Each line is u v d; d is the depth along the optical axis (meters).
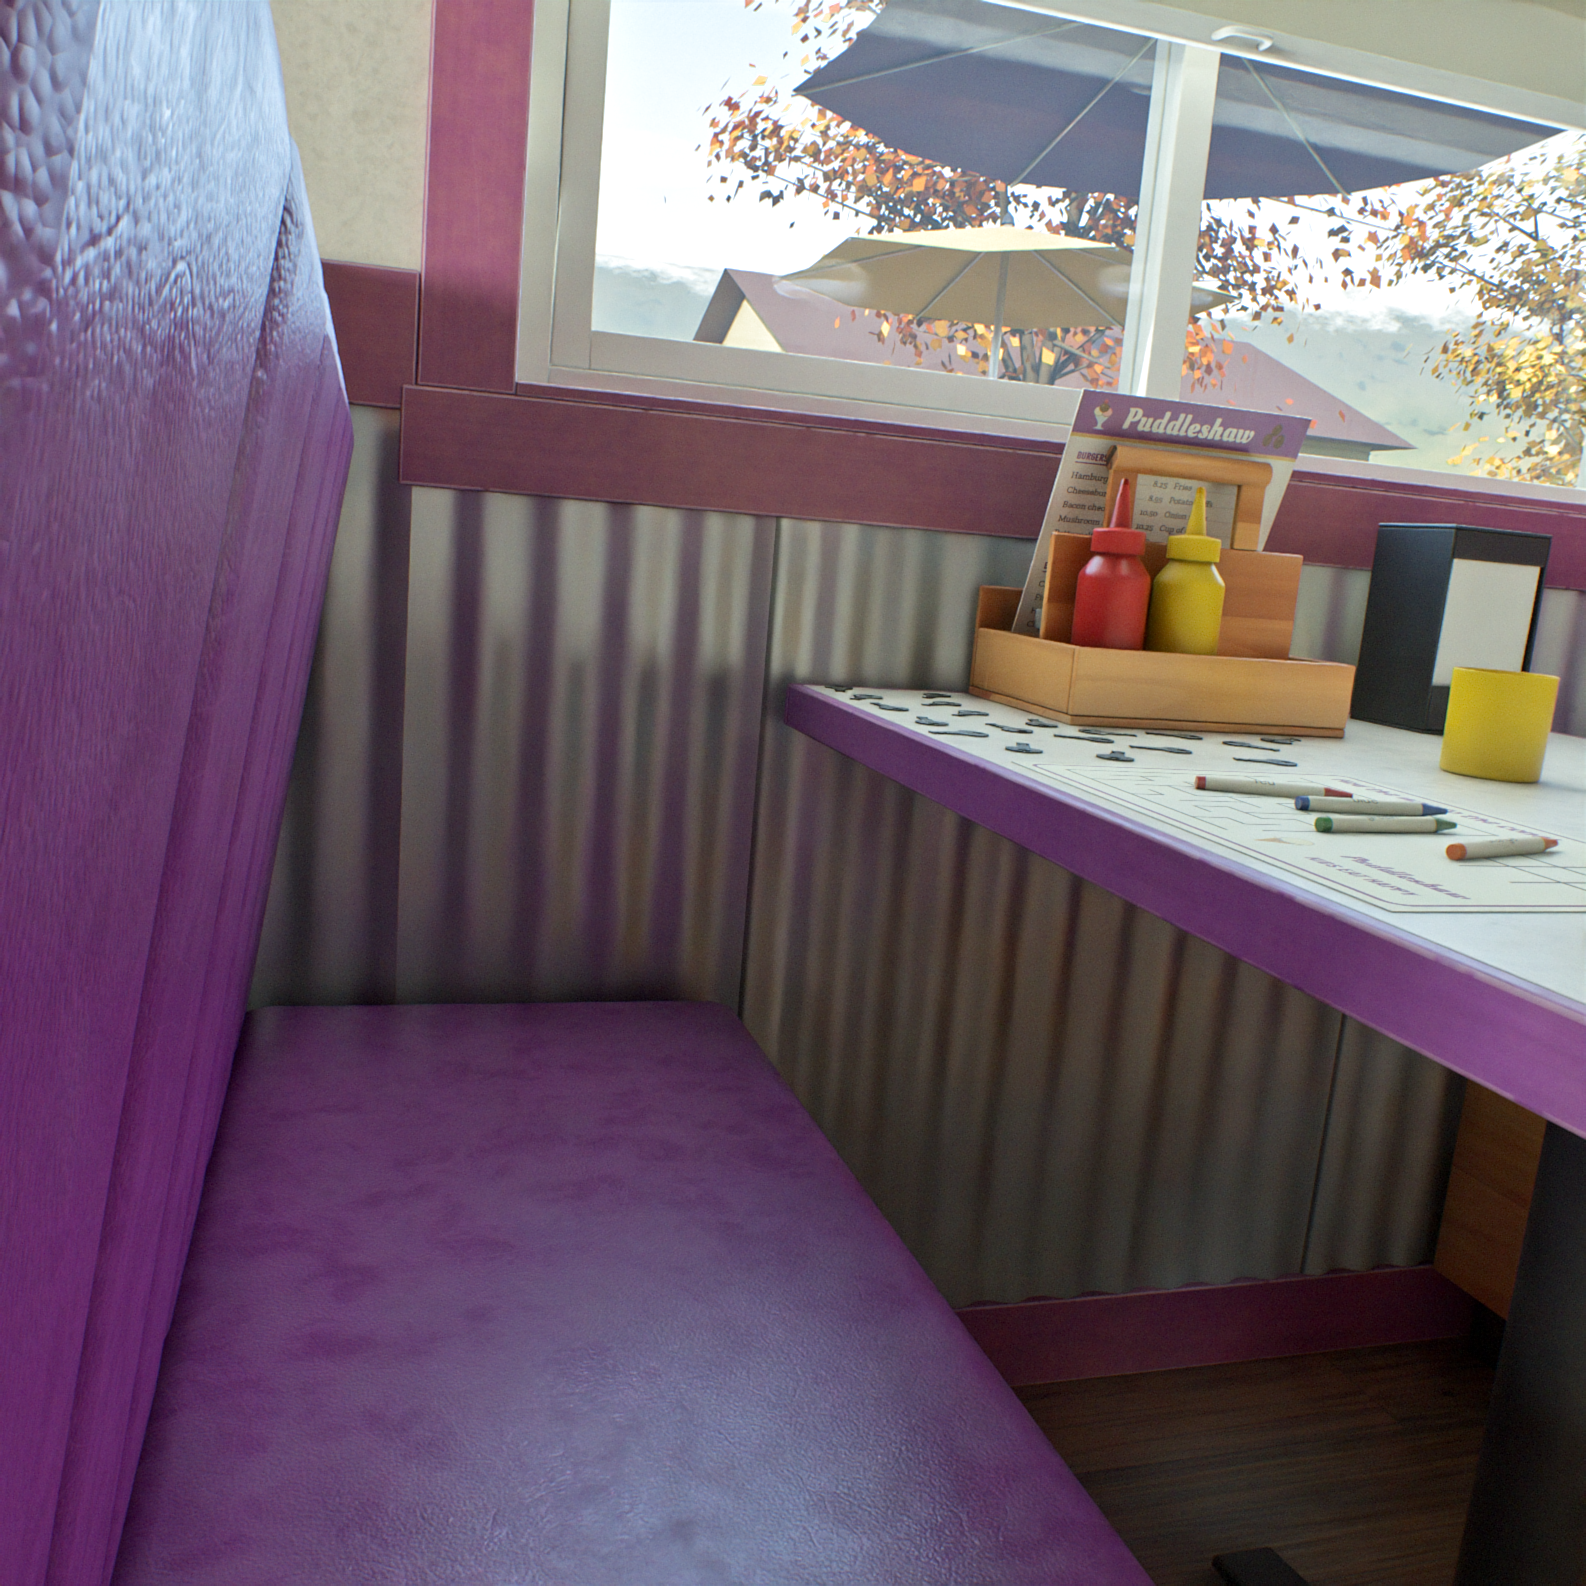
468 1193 0.875
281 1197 0.849
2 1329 0.145
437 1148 0.934
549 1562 0.567
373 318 1.119
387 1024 1.153
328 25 1.084
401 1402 0.662
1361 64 1.344
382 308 1.119
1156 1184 1.522
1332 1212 1.586
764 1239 0.849
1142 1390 1.518
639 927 1.297
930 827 1.358
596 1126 0.990
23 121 0.079
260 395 0.257
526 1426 0.653
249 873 0.642
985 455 1.283
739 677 1.278
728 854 1.308
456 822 1.228
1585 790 0.980
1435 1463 1.425
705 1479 0.626
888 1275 0.818
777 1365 0.719
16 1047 0.124
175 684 0.195
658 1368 0.708
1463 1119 1.593
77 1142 0.180
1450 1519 1.338
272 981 1.213
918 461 1.266
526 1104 1.018
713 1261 0.818
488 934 1.254
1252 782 0.824
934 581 1.312
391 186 1.120
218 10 0.123
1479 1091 1.572
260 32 0.152
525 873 1.255
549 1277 0.785
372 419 1.149
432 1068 1.069
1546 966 0.488
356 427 1.143
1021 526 1.306
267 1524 0.574
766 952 1.335
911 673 1.315
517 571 1.204
